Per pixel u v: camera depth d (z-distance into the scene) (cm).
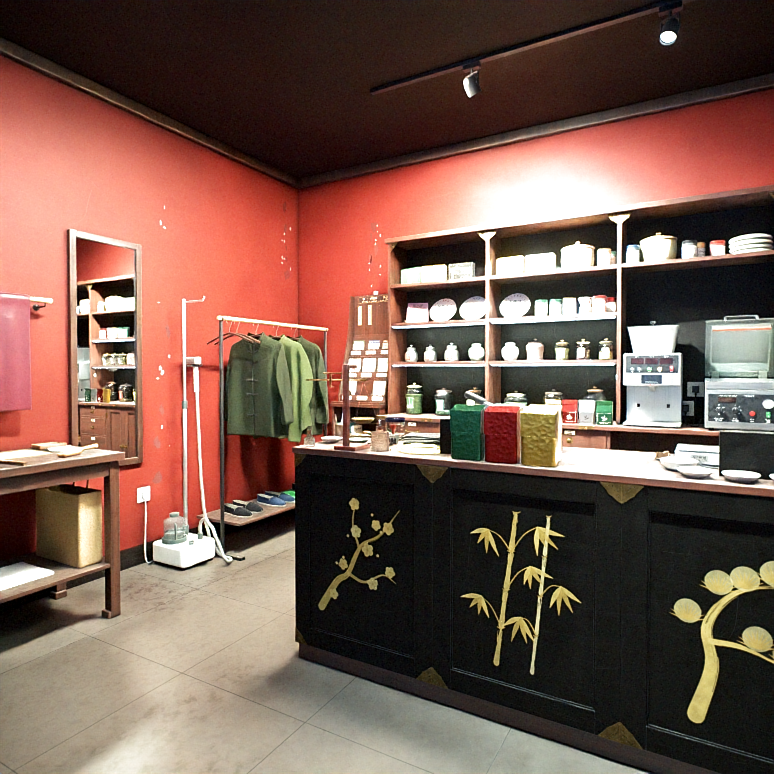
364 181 424.8
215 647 231.8
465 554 185.9
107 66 285.6
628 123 331.1
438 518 189.9
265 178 423.8
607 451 207.8
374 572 204.1
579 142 345.4
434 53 274.2
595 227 340.5
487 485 180.9
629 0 235.2
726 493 147.4
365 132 364.7
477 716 185.3
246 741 172.9
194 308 365.7
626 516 159.9
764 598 144.2
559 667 170.9
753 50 271.9
